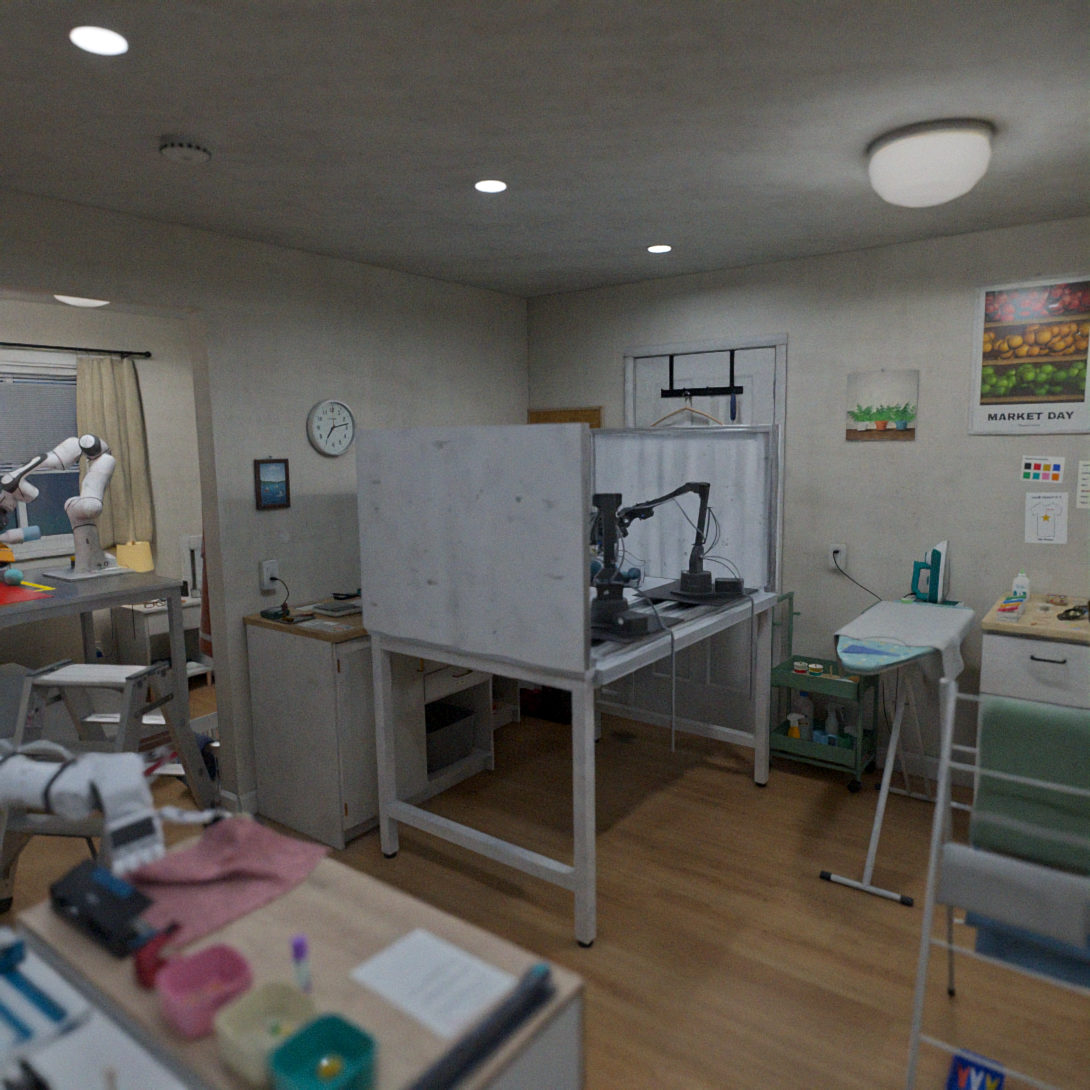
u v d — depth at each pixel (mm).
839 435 3714
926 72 1822
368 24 1572
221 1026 1075
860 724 3459
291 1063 1032
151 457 5177
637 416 4341
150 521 5095
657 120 2076
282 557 3446
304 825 3212
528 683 4918
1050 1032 2099
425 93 1891
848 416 3660
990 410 3330
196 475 5433
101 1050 1114
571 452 2258
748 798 3471
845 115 2062
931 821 3241
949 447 3445
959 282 3351
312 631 3033
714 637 4225
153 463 5190
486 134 2153
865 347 3602
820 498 3800
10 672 3759
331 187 2584
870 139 2235
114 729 3770
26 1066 962
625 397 4353
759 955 2427
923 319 3448
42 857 3070
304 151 2258
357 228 3091
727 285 3952
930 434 3484
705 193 2712
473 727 3840
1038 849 1740
